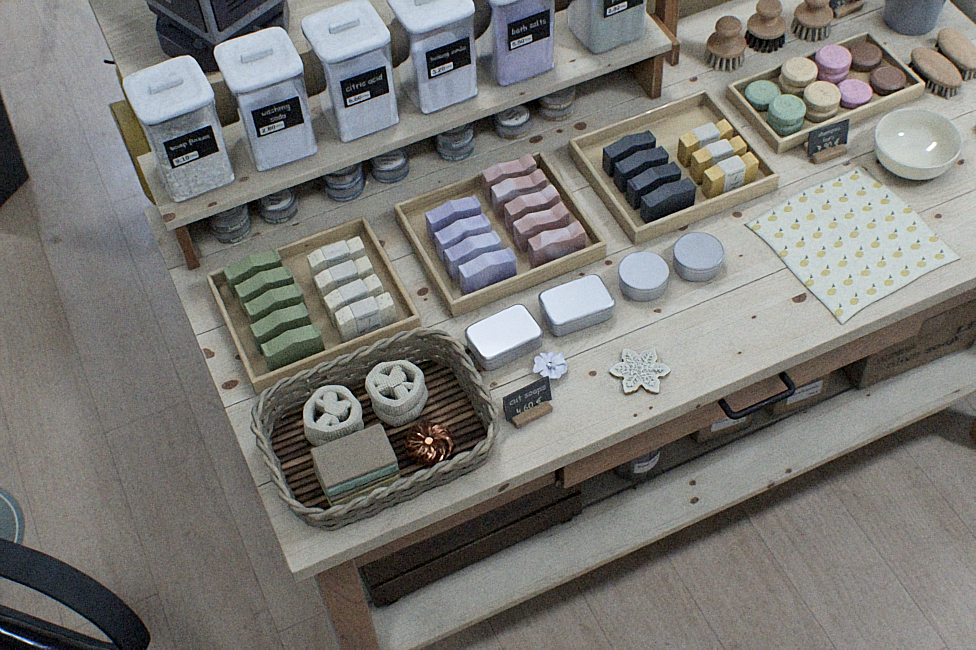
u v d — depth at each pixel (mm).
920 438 2731
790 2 2419
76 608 1873
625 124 2200
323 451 1775
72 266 3130
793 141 2171
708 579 2554
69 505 2722
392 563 2119
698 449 2390
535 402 1870
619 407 1882
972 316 2412
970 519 2610
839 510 2635
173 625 2544
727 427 2369
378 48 1947
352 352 1947
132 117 2448
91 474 2766
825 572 2553
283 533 1780
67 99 3498
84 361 2952
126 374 2925
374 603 2207
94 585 1898
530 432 1863
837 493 2659
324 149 2058
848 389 2466
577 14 2159
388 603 2225
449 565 2218
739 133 2168
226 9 2120
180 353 2954
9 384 2922
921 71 2247
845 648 2455
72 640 1979
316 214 2142
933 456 2703
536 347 1944
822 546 2587
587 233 2078
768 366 1916
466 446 1845
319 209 2149
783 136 2194
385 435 1788
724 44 2285
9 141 3188
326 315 2000
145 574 2615
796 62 2238
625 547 2274
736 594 2532
